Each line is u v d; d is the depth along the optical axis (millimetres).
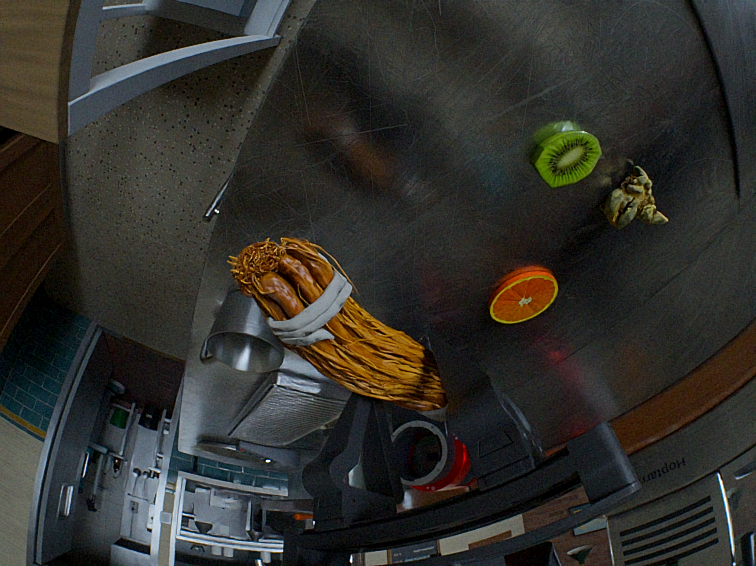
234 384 408
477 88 149
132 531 2092
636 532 145
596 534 1936
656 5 85
